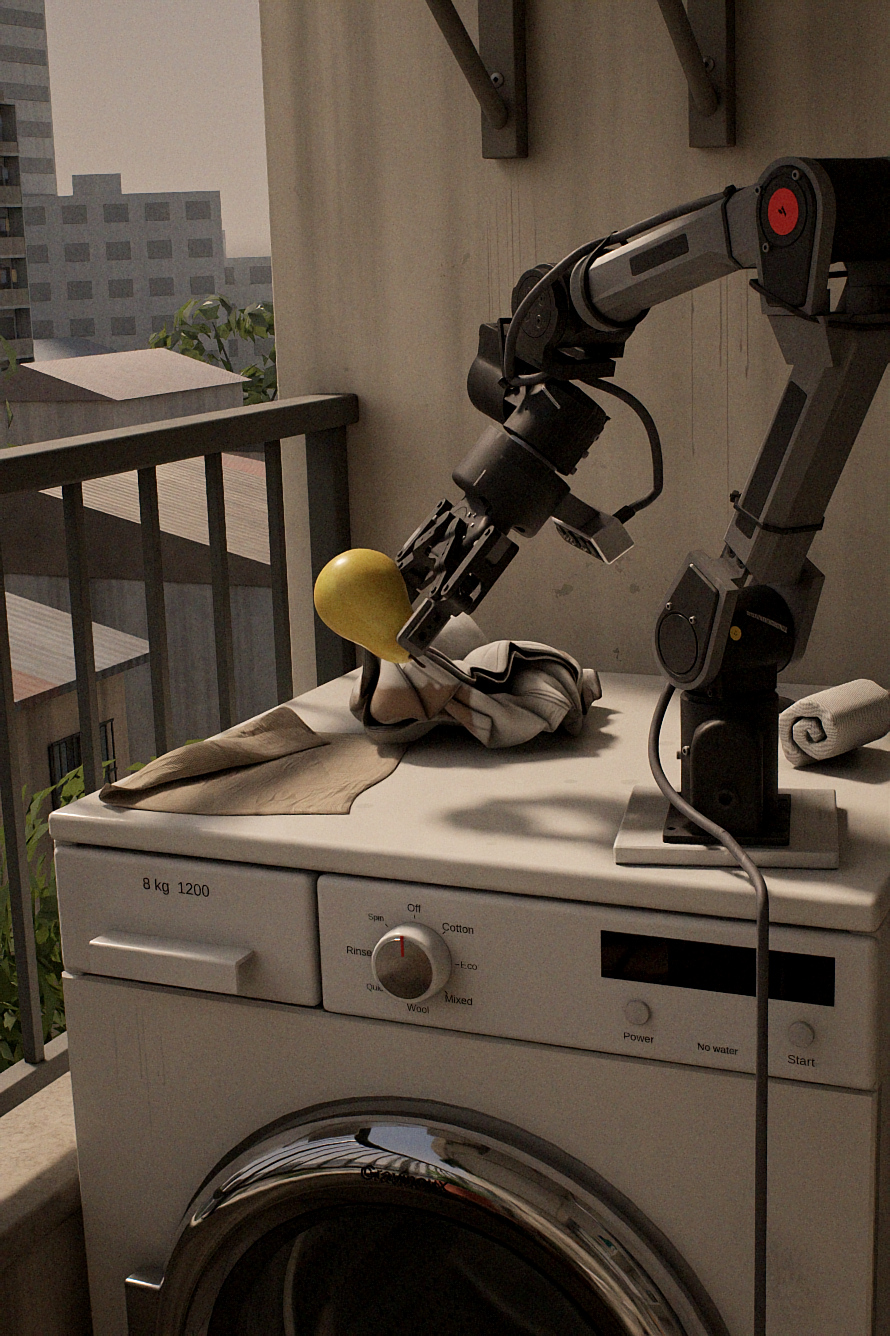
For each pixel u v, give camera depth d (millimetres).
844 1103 1167
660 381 1777
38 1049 1502
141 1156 1408
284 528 1821
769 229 1090
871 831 1264
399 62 1817
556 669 1518
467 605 1307
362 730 1579
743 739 1196
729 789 1202
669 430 1783
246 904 1316
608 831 1284
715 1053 1192
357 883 1277
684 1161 1222
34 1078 1489
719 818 1210
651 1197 1237
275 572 1823
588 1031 1226
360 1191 1276
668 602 1222
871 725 1418
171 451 1595
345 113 1851
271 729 1533
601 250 1284
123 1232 1431
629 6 1715
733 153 1704
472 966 1251
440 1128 1266
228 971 1302
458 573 1305
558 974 1226
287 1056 1334
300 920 1300
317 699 1695
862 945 1138
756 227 1102
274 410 1753
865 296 1112
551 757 1475
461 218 1824
